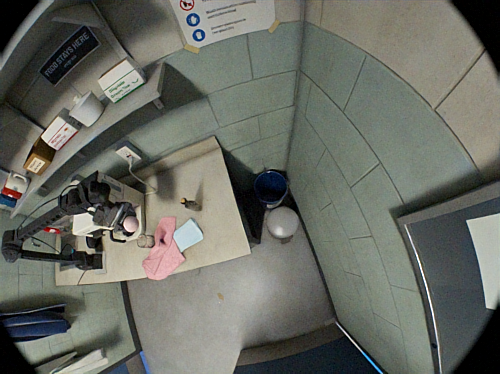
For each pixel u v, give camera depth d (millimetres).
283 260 1368
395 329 321
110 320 1021
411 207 265
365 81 278
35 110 256
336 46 300
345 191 566
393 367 284
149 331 1232
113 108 305
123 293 1363
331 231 812
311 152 766
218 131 752
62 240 839
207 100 571
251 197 1651
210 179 772
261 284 1316
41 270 614
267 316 1189
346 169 515
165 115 564
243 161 1078
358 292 605
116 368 754
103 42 240
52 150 319
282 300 1228
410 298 271
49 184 547
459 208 130
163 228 705
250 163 1130
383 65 209
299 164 1011
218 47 390
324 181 731
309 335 1010
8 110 171
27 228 250
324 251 1015
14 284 360
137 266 661
